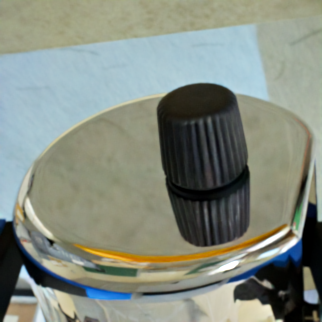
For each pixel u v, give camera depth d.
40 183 0.098
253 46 1.583
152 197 0.091
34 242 0.089
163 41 1.626
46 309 0.094
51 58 1.763
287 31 1.520
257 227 0.082
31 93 1.919
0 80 1.892
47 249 0.087
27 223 0.092
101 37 0.456
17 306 3.407
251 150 0.096
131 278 0.080
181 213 0.087
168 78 1.746
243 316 0.083
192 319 0.081
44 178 0.099
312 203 0.101
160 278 0.079
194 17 0.424
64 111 1.968
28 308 3.377
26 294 3.431
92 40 0.461
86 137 0.106
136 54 1.686
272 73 1.654
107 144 0.104
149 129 0.105
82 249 0.084
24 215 0.093
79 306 0.085
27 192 0.097
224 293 0.080
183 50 1.641
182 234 0.084
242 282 0.080
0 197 2.558
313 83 1.658
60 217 0.090
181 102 0.087
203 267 0.079
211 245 0.081
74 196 0.094
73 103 1.924
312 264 0.105
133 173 0.096
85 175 0.098
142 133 0.105
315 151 0.097
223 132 0.086
